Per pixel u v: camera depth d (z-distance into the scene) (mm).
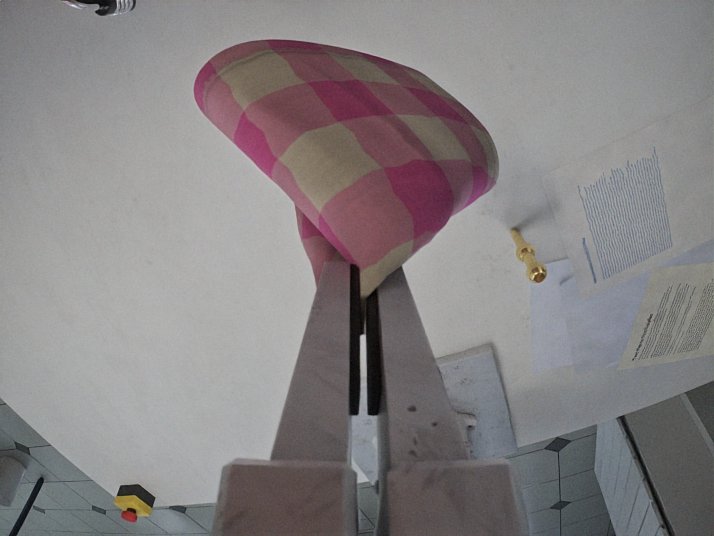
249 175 520
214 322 650
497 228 553
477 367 667
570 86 449
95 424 821
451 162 114
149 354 694
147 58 440
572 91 452
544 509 2593
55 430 851
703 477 1255
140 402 767
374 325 84
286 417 61
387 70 147
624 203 526
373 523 2649
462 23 419
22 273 608
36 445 2358
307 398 64
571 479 2374
